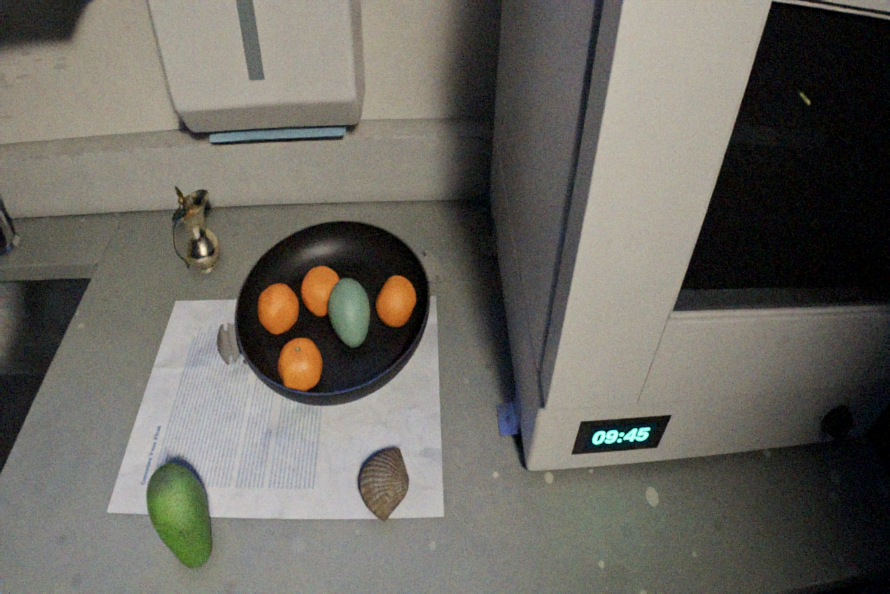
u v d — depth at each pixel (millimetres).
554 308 488
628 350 484
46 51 774
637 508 610
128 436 636
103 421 646
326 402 642
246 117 764
